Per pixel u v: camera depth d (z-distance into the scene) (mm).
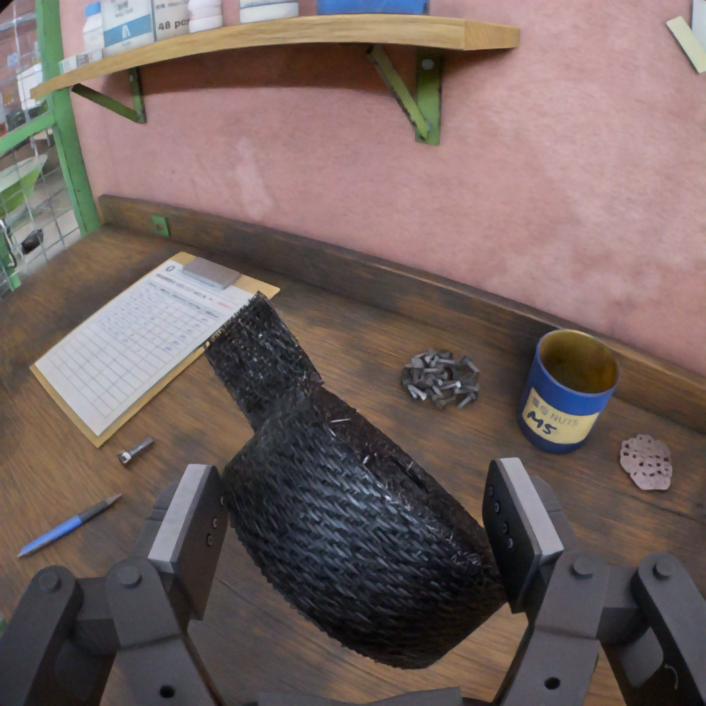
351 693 250
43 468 378
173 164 595
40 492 357
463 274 476
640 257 350
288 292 572
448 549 92
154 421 427
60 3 452
